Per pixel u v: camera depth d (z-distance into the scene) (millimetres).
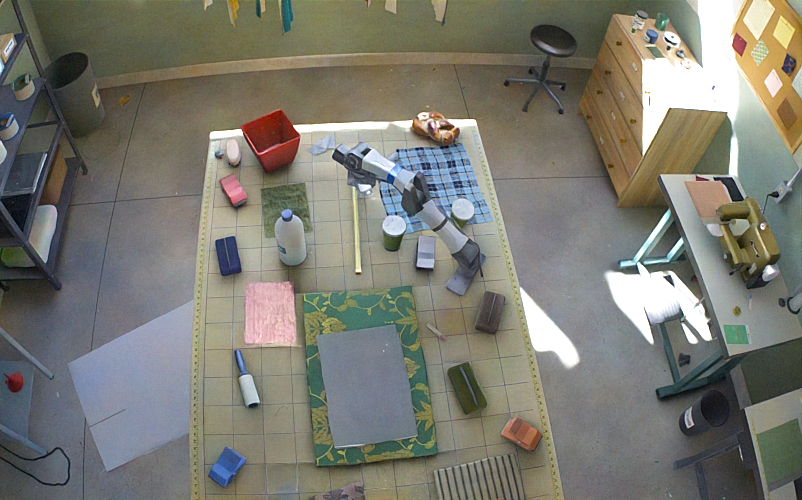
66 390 2535
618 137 3318
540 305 3039
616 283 3148
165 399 2581
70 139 3052
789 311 2222
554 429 2647
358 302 1981
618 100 3262
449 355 1910
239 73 3928
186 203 3255
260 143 2327
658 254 3286
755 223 2259
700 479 2407
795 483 1739
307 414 1759
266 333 1904
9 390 2276
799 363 2245
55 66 3291
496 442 1745
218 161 2314
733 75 2681
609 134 3435
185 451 2451
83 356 2648
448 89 3953
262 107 3737
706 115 2772
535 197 3457
